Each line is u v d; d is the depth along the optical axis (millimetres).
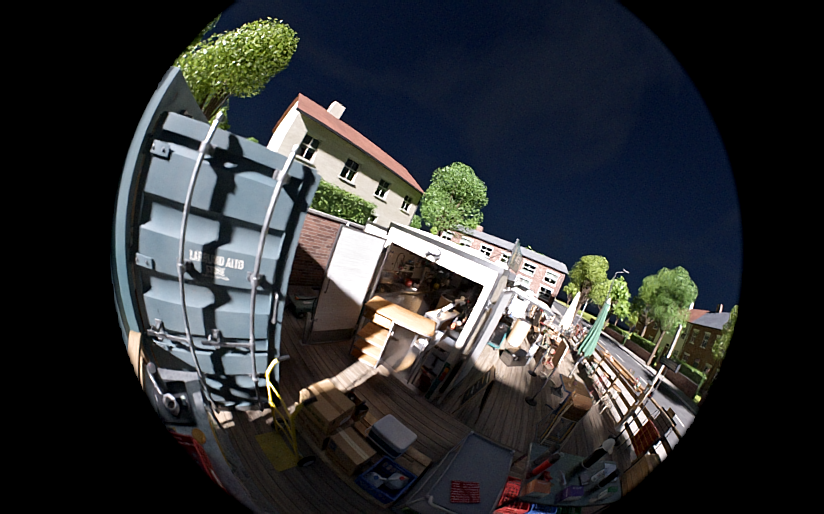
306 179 932
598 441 1220
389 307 2760
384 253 3005
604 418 1867
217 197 551
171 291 365
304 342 2284
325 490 477
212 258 600
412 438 1151
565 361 5183
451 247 2464
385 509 467
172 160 233
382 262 3011
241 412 732
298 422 1011
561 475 463
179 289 422
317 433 862
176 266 392
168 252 334
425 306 5155
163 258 303
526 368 4104
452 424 1867
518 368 4014
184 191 366
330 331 2561
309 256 3872
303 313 2833
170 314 334
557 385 3420
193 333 485
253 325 831
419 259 5094
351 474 678
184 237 402
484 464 728
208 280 592
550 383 3488
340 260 2352
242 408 755
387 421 1270
